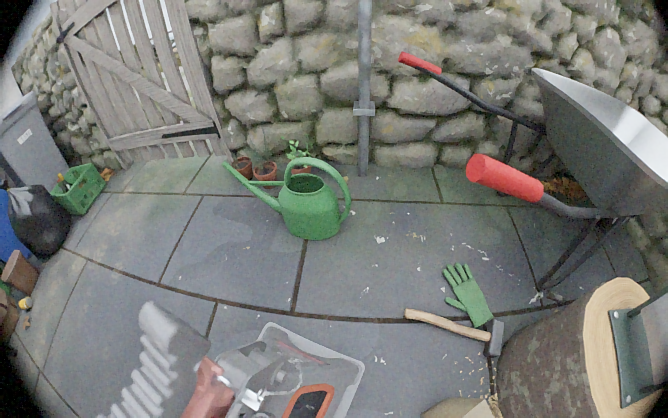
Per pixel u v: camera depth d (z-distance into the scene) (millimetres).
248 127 1017
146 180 1134
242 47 723
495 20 563
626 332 215
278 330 607
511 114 640
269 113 959
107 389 395
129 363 483
